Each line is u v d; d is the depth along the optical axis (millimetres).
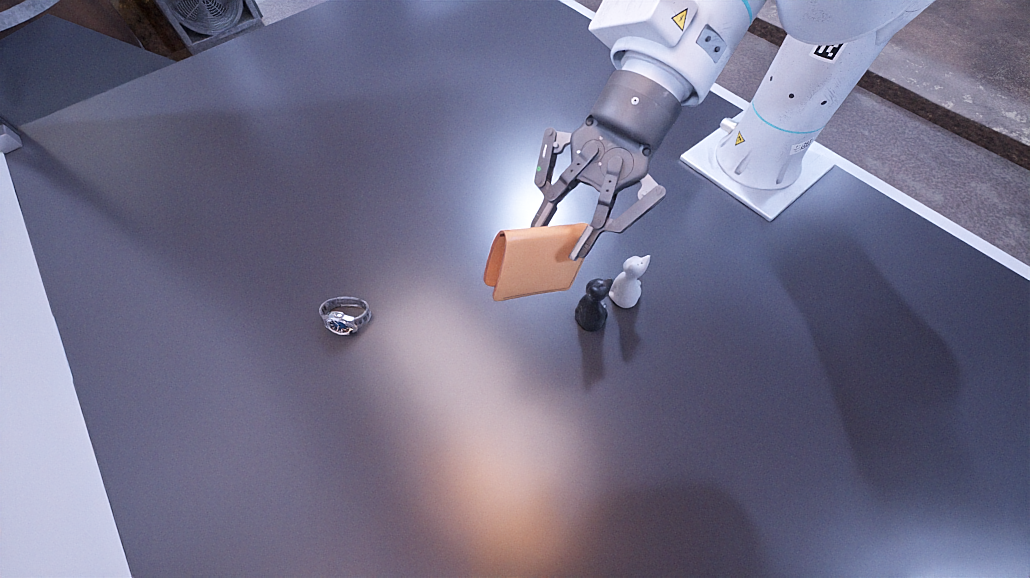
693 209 806
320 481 593
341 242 791
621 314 704
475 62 1045
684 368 657
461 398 644
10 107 1221
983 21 2205
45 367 642
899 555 532
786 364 655
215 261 779
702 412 624
